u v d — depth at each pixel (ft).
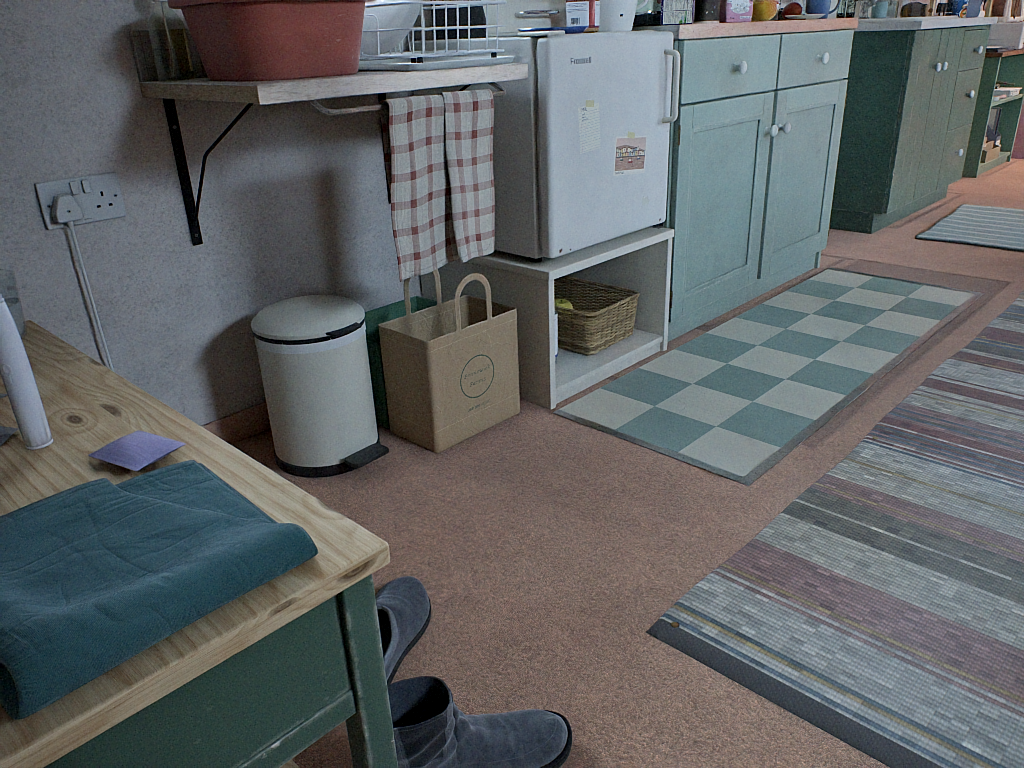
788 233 9.143
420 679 3.251
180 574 1.912
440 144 5.000
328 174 6.336
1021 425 6.052
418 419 6.040
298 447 5.675
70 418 3.026
